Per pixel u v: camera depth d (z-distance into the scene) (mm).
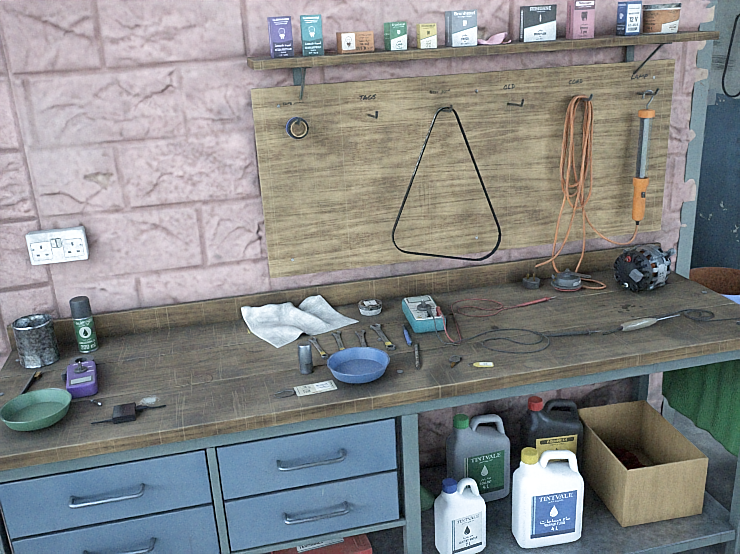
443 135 2101
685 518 2184
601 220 2311
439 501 2038
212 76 1951
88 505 1575
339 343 1944
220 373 1825
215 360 1897
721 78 3676
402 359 1847
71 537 1636
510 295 2224
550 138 2181
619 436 2493
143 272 2082
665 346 1841
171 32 1889
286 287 2196
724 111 3685
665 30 2015
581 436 2322
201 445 1635
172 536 1695
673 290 2195
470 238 2226
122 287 2075
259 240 2128
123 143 1957
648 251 2160
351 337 1990
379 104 2030
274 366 1846
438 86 2052
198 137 1998
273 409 1641
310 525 1774
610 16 2150
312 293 2178
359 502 1786
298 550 2050
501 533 2163
